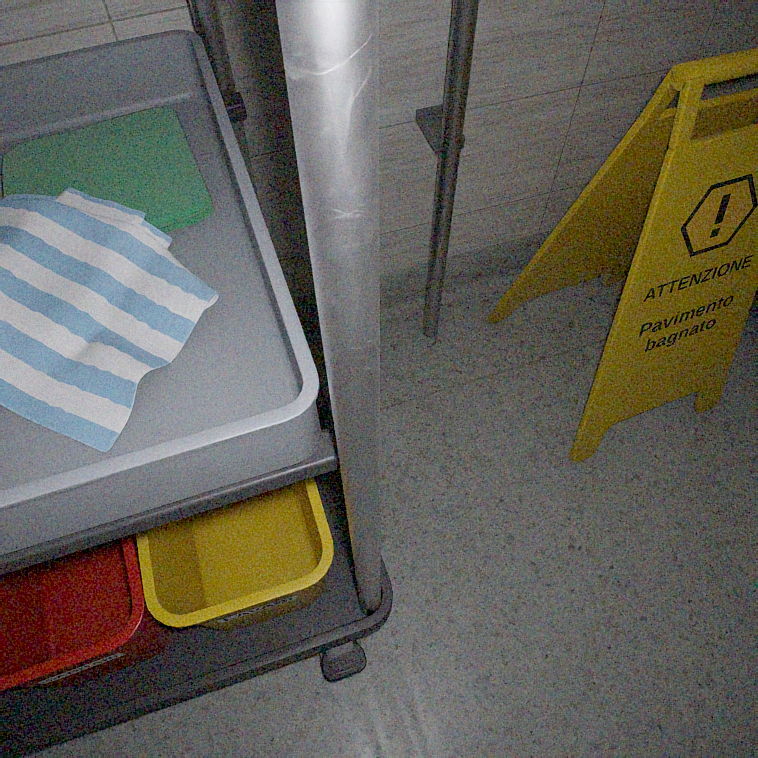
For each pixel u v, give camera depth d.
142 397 0.404
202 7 0.528
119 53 0.526
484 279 1.181
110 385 0.400
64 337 0.419
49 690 0.676
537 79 0.838
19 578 0.690
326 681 0.824
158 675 0.686
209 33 0.548
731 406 1.049
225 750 0.779
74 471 0.309
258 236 0.396
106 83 0.543
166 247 0.468
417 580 0.896
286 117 0.758
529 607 0.875
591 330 1.135
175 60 0.548
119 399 0.396
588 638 0.851
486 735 0.788
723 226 0.738
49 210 0.454
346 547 0.766
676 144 0.626
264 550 0.761
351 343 0.243
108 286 0.441
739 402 1.053
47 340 0.414
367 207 0.187
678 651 0.841
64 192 0.471
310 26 0.136
